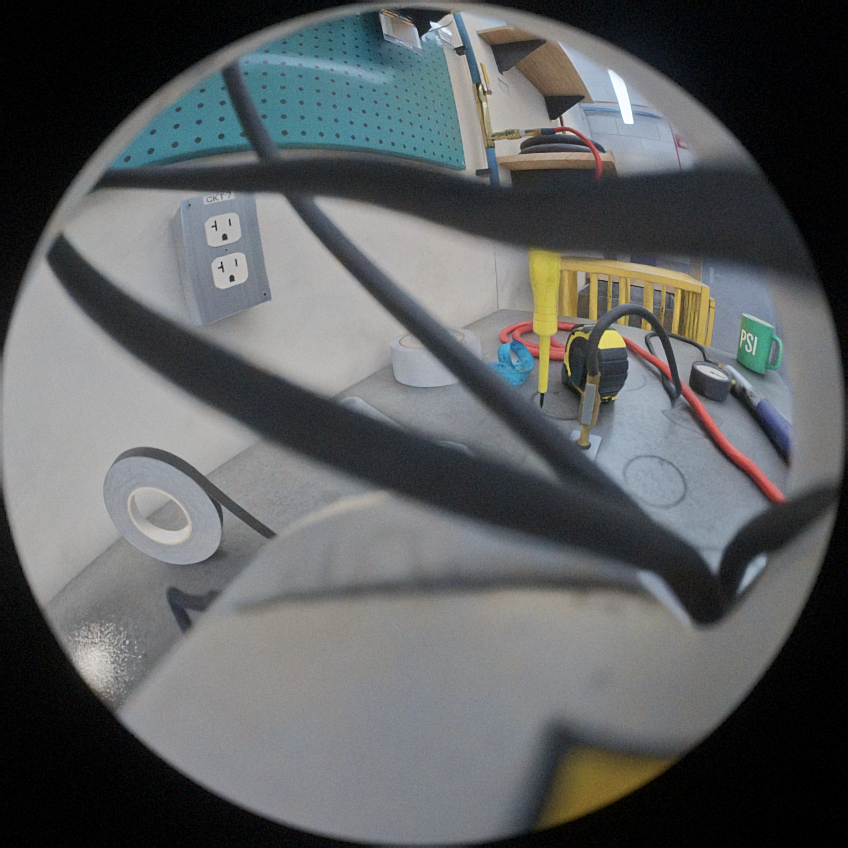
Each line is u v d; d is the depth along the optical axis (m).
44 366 0.113
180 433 0.255
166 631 0.127
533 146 0.533
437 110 0.362
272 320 0.313
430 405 0.349
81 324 0.141
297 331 0.342
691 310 0.675
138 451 0.140
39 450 0.116
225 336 0.273
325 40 0.154
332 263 0.352
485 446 0.275
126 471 0.136
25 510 0.093
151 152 0.116
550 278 0.238
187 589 0.161
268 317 0.308
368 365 0.448
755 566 0.107
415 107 0.327
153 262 0.186
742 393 0.263
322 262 0.340
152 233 0.172
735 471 0.185
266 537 0.190
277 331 0.321
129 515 0.146
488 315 0.681
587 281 1.670
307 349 0.360
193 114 0.123
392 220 0.405
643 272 0.531
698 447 0.224
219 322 0.264
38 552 0.100
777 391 0.277
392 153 0.342
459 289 0.583
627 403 0.307
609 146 1.622
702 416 0.246
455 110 0.394
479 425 0.305
